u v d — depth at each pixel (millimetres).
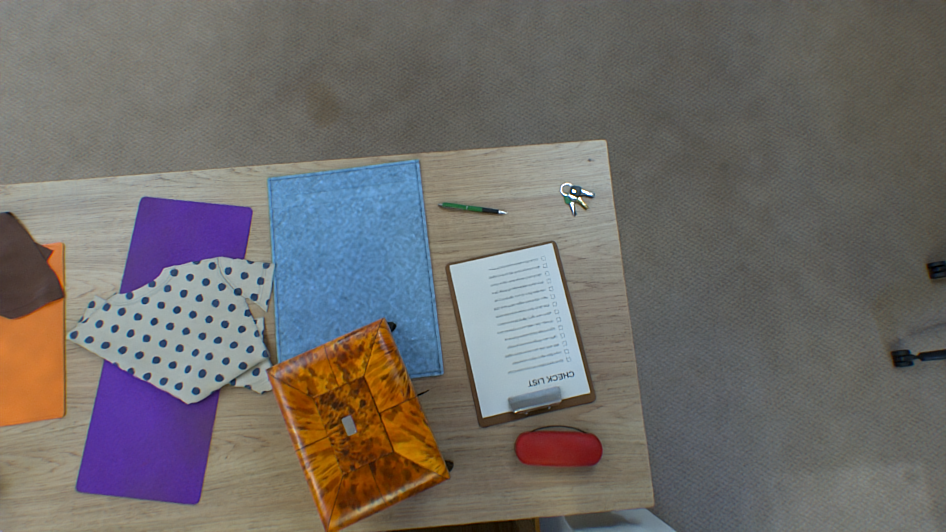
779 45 1992
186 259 1070
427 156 1113
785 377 1772
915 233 1862
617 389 1028
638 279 1830
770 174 1900
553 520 1290
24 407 1017
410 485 871
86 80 1958
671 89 1958
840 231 1863
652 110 1943
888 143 1922
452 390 1027
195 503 987
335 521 861
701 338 1795
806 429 1742
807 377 1772
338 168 1108
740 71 1972
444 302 1058
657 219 1869
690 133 1927
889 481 1714
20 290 1050
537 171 1108
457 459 1004
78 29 1996
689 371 1775
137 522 983
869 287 1827
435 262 1073
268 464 1002
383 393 891
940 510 1698
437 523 984
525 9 2016
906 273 1837
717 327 1801
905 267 1840
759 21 2009
